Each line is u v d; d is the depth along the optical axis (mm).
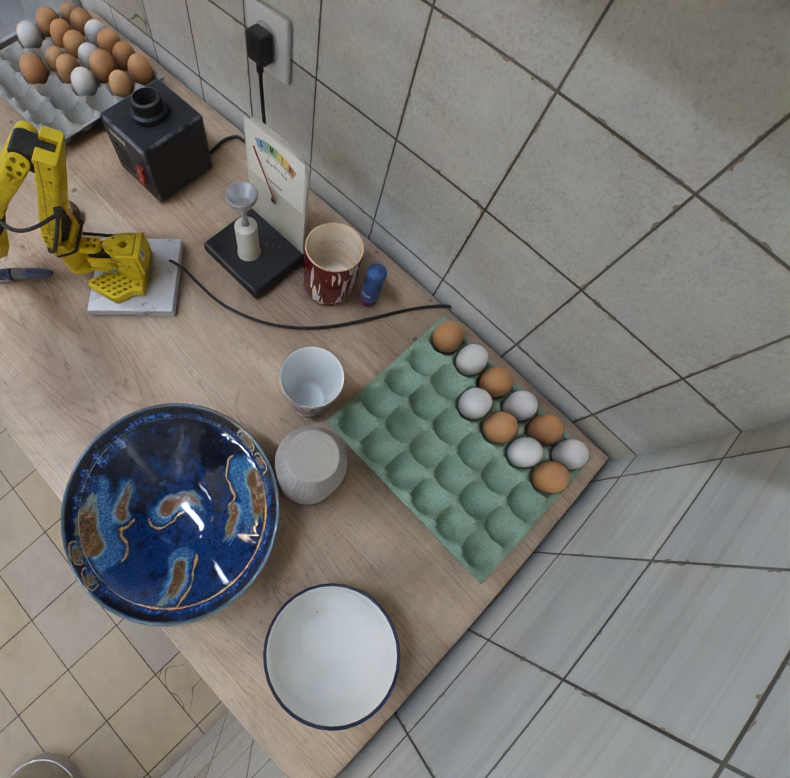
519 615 501
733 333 377
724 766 219
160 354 640
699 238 348
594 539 502
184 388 626
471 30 370
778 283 325
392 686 469
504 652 465
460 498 567
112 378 627
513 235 494
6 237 581
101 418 610
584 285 466
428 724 465
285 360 537
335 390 564
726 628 282
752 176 294
